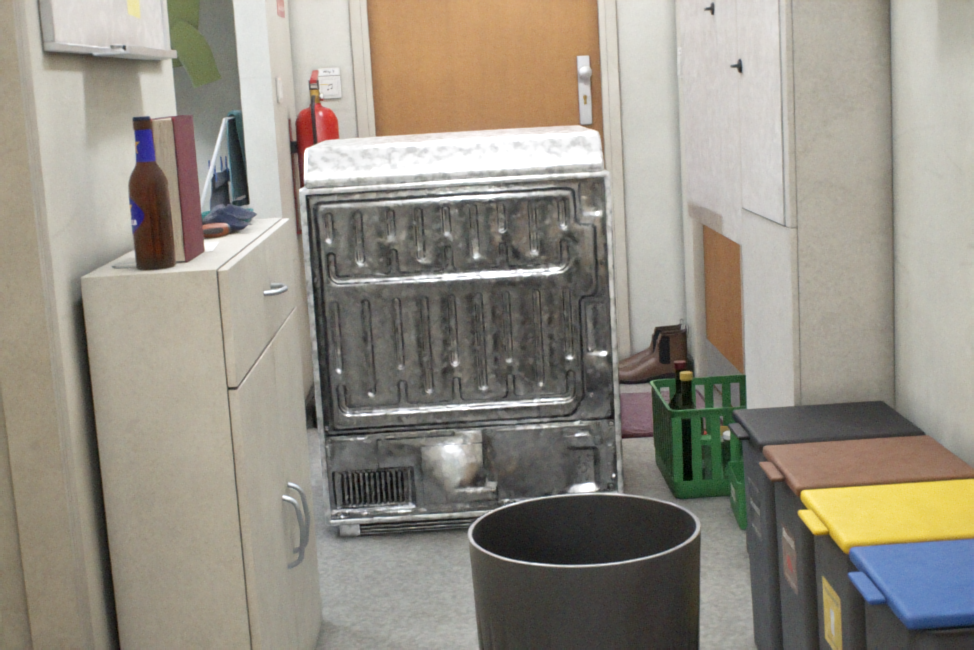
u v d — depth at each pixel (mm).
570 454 3541
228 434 2108
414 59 5165
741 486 3401
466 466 3503
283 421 2574
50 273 1944
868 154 2661
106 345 2081
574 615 1767
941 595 1708
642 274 5288
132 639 2157
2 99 1860
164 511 2125
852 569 1952
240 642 2162
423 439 3498
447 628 2916
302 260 5078
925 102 2457
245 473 2120
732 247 4451
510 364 3476
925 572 1788
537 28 5157
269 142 4533
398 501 3542
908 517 2006
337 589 3181
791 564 2330
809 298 2704
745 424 2591
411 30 5148
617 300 5291
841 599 2010
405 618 2984
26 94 1881
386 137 3886
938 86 2385
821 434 2484
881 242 2689
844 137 2655
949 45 2319
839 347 2721
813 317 2710
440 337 3461
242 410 2122
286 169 4766
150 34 2668
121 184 2420
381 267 3429
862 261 2695
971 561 1816
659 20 5136
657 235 5265
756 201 2948
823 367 2727
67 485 1965
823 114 2647
